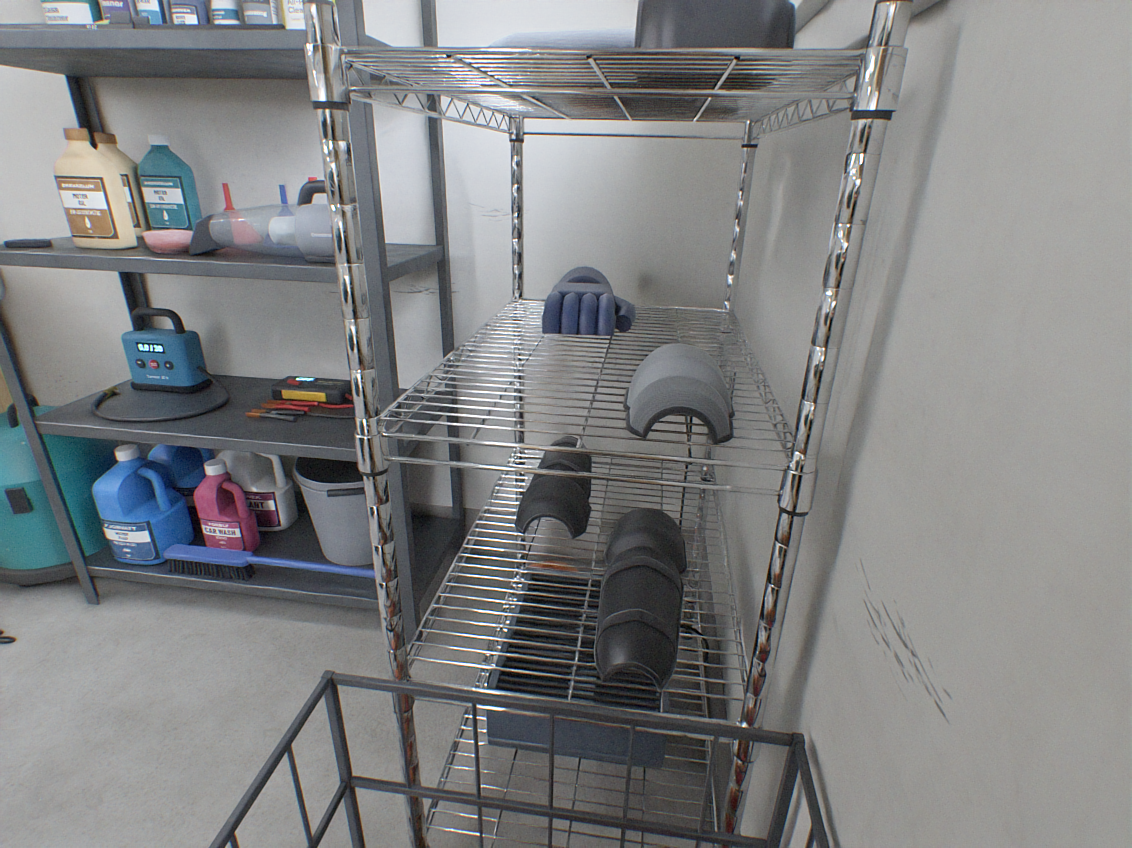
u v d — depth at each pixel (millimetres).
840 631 557
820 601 622
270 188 1477
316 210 1128
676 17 543
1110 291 261
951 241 405
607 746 982
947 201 415
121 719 1247
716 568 1403
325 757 1180
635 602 801
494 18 1270
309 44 465
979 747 329
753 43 541
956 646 360
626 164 1345
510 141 1112
